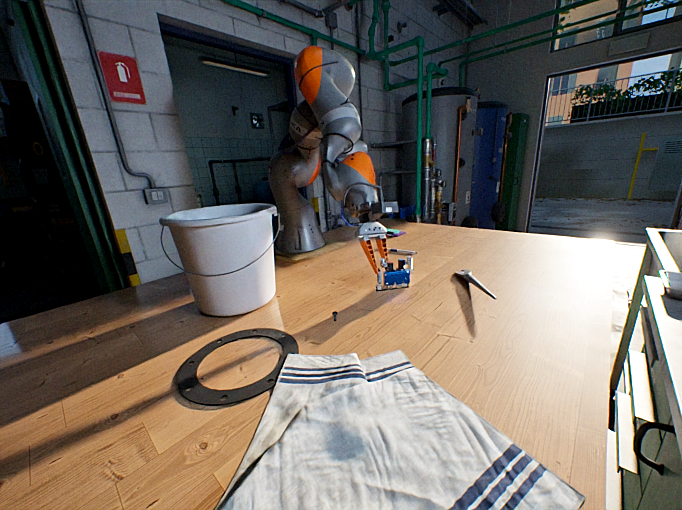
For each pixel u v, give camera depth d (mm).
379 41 2873
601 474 345
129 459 399
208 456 396
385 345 614
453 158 2801
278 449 371
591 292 788
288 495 341
